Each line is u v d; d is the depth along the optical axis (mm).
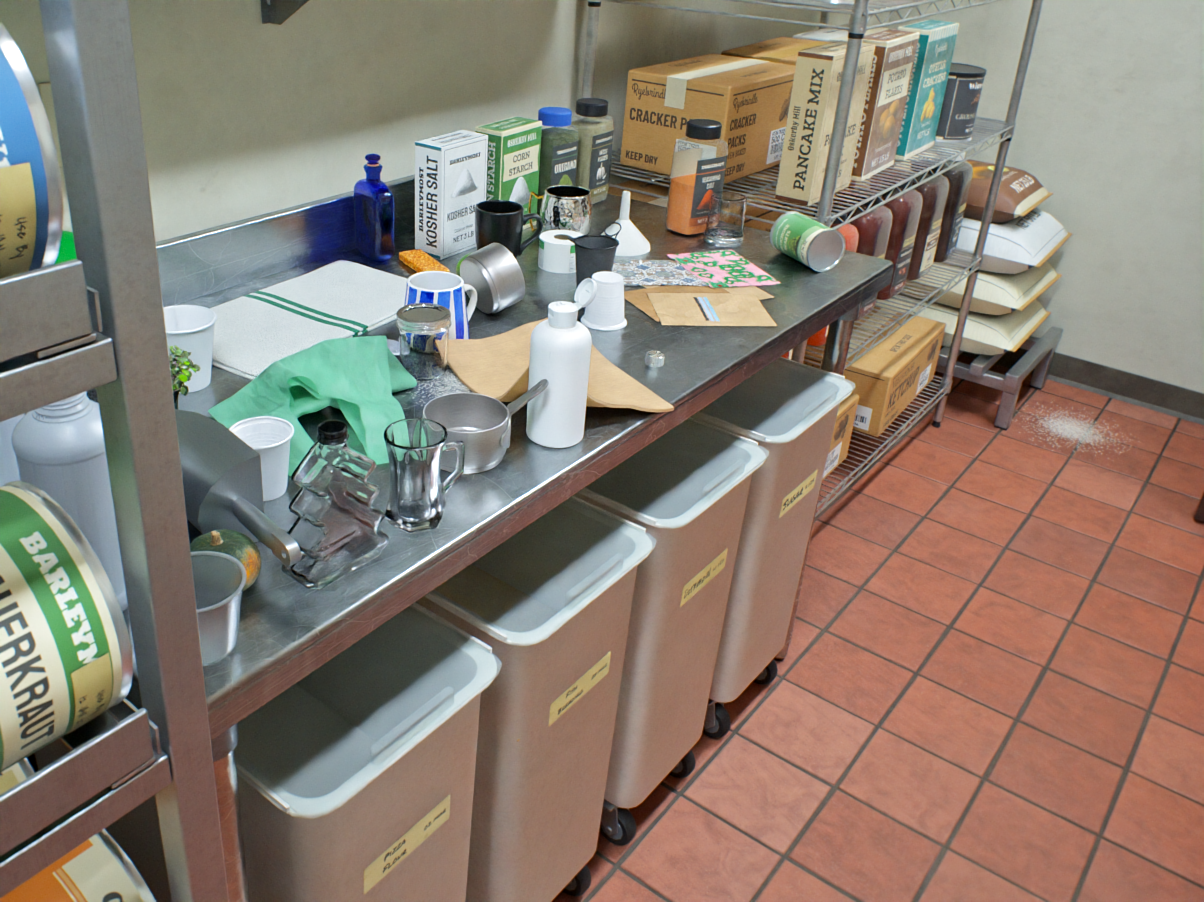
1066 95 3299
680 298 1707
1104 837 1883
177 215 1637
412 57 1919
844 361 1971
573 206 1876
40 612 591
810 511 1990
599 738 1547
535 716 1355
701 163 1943
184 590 634
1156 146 3182
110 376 550
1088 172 3328
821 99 2014
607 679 1498
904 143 2433
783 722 2125
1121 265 3351
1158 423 3333
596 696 1488
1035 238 3144
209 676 900
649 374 1456
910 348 2954
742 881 1788
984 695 2209
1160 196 3217
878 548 2679
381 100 1893
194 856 718
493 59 2091
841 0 1940
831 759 2039
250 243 1709
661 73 2240
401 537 1089
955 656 2318
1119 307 3394
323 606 987
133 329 549
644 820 1899
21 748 600
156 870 1383
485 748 1388
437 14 1935
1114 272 3371
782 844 1859
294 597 998
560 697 1394
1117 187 3288
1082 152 3321
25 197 495
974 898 1763
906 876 1802
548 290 1735
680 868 1808
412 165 2006
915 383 3036
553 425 1247
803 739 2085
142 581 617
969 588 2538
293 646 941
